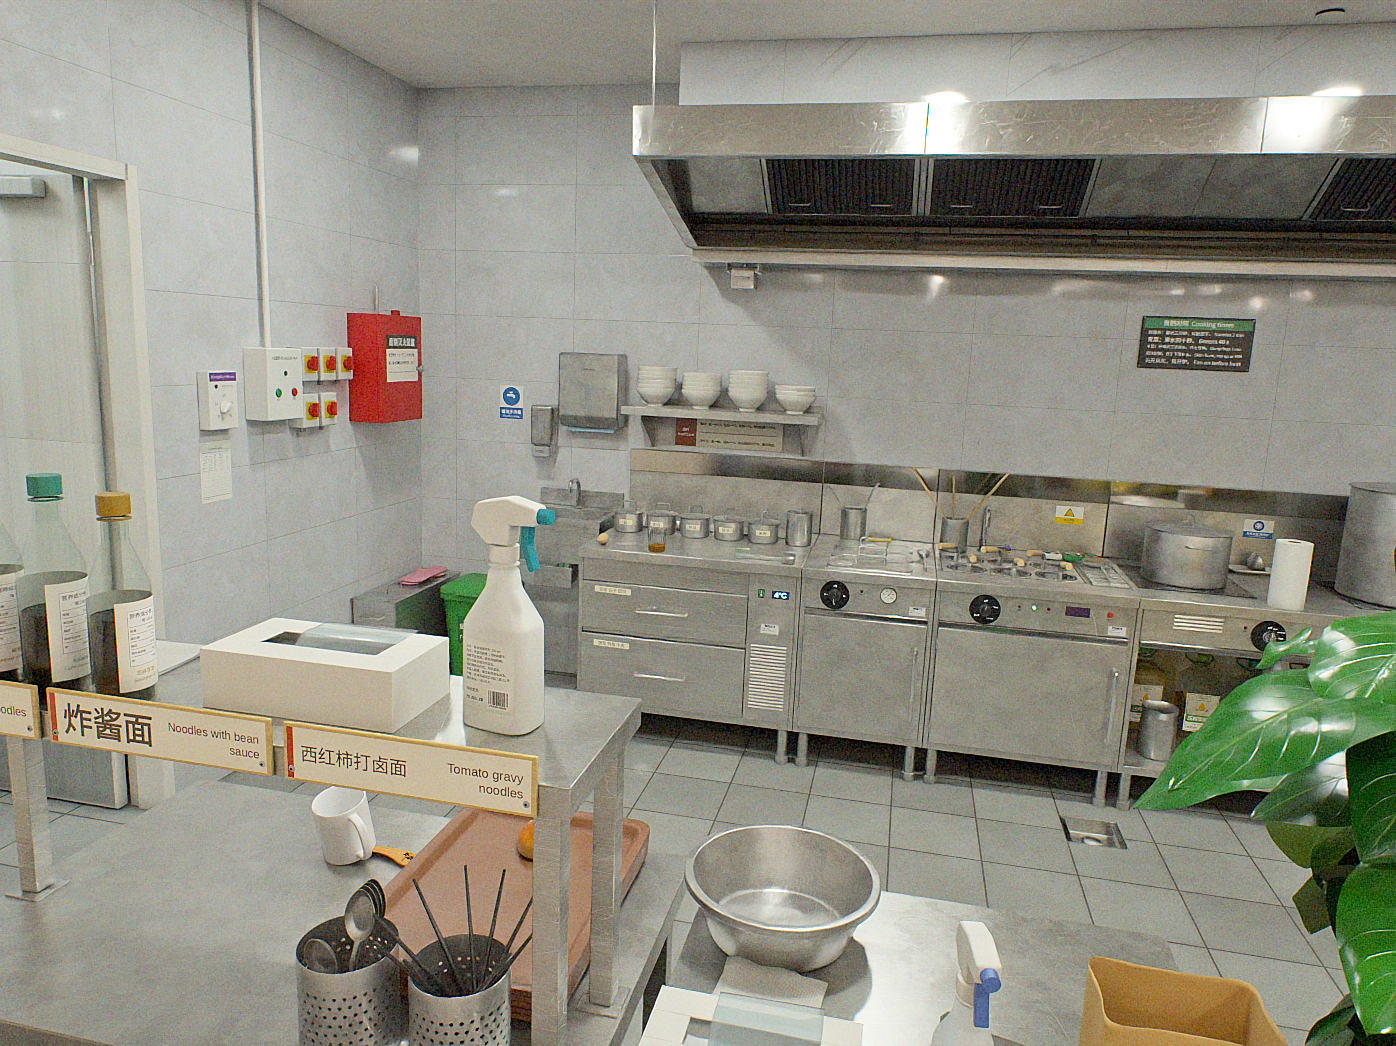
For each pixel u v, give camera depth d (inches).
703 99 140.56
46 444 118.01
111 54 107.84
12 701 41.06
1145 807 42.03
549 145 168.46
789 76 137.35
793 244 148.51
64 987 46.61
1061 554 155.16
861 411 163.94
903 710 140.78
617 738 41.78
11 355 116.96
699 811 131.66
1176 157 108.79
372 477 167.75
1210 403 151.51
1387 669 32.89
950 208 137.68
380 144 162.01
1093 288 152.56
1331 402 147.67
